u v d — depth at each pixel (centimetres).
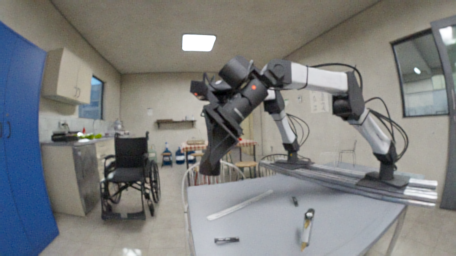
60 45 141.1
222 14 219.3
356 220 32.8
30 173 68.0
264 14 219.5
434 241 38.1
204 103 493.7
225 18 230.4
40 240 54.0
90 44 228.3
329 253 24.3
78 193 130.4
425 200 22.8
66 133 134.7
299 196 56.5
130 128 431.3
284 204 51.9
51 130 139.1
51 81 123.0
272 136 477.3
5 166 40.8
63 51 127.4
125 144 199.6
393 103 150.3
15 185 47.5
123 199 198.2
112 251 90.4
